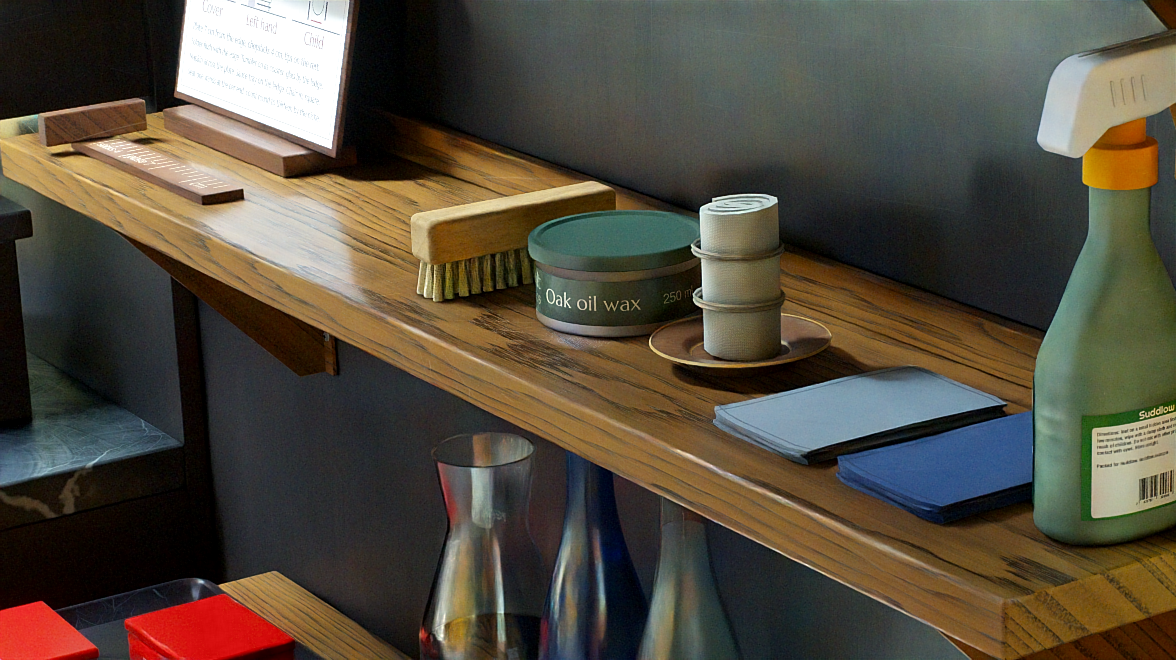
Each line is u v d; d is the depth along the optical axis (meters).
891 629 1.765
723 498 1.493
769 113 1.771
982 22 1.588
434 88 2.114
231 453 2.537
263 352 2.443
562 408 1.613
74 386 2.728
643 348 1.689
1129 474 1.361
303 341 2.322
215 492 2.582
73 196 2.154
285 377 2.417
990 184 1.608
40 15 2.406
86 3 2.425
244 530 2.545
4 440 2.589
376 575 2.343
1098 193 1.346
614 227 1.761
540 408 1.633
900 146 1.669
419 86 2.132
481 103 2.061
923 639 1.739
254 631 2.217
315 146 2.108
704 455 1.513
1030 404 1.569
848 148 1.711
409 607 2.304
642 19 1.868
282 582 2.465
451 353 1.709
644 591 1.999
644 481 1.555
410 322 1.756
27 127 2.724
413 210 2.004
